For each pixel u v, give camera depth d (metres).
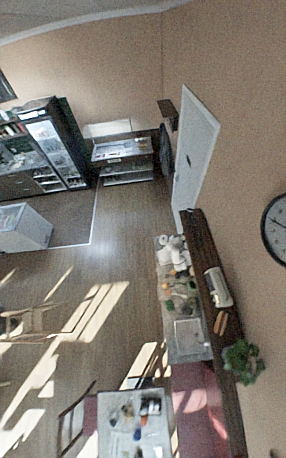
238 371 0.660
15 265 2.851
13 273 2.762
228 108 0.792
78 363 1.955
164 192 3.536
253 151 0.662
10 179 3.268
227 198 0.957
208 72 0.922
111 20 1.731
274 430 0.566
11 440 1.467
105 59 2.117
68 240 3.057
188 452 1.124
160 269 1.693
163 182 3.721
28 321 1.795
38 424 1.580
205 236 1.270
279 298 0.596
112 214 3.318
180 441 1.182
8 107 2.486
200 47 0.947
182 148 1.887
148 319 2.192
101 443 1.054
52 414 1.644
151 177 3.682
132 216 3.240
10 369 1.934
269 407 0.628
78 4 0.970
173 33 1.428
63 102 2.566
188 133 1.574
